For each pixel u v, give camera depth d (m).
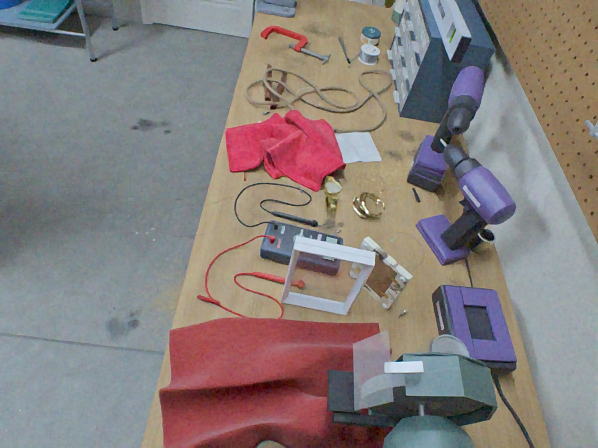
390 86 1.168
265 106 1.022
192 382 0.569
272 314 0.685
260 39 1.215
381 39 1.333
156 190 1.949
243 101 1.021
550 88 0.710
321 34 1.290
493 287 0.791
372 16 1.427
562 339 0.638
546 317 0.681
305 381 0.588
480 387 0.449
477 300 0.703
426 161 0.877
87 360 1.436
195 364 0.611
